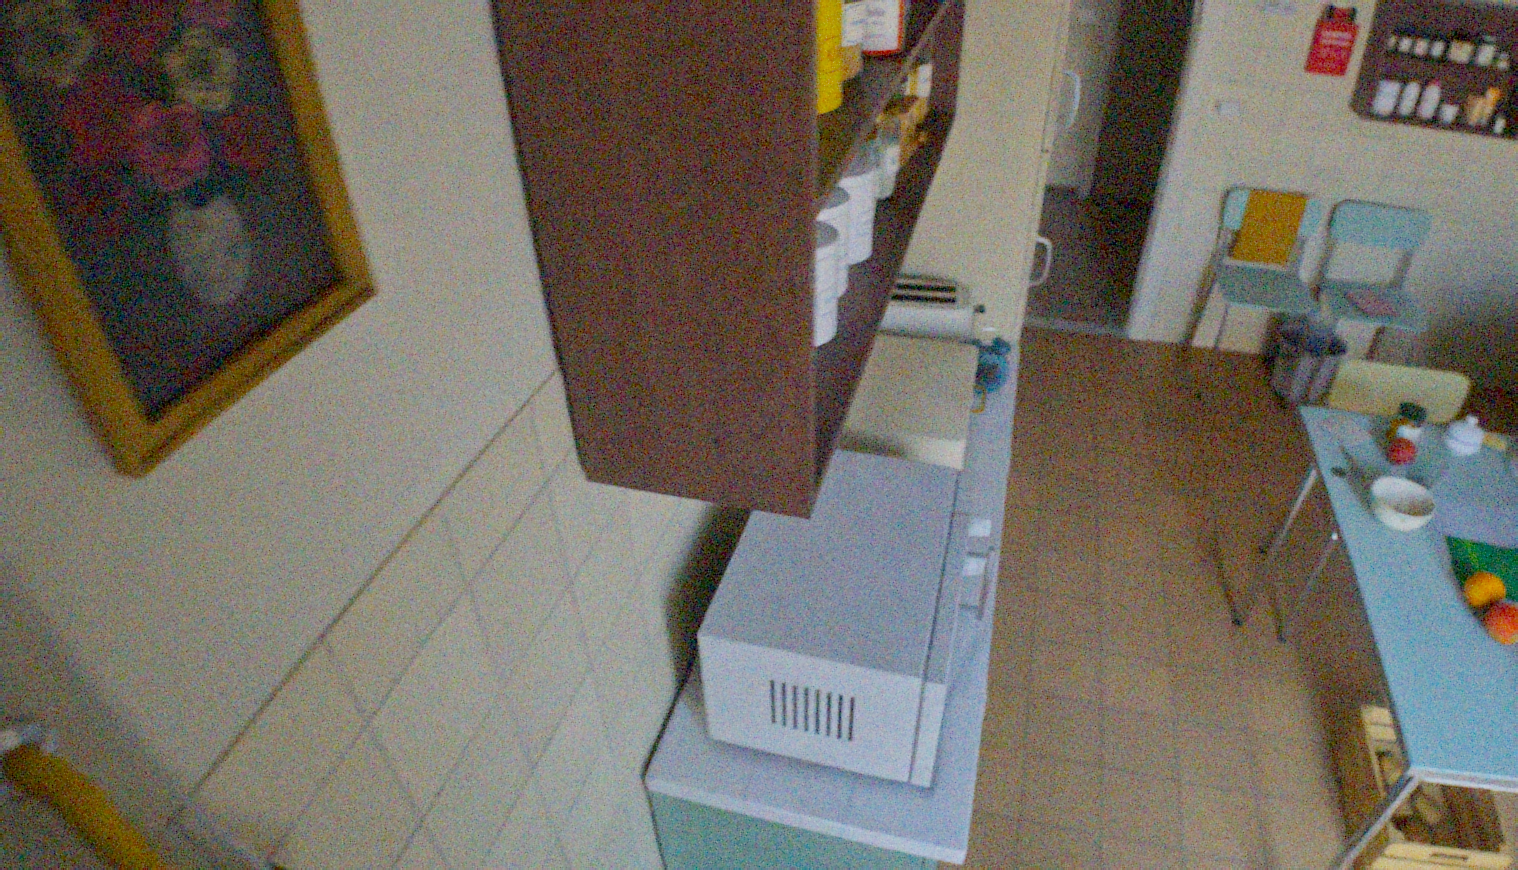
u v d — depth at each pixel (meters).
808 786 1.257
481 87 0.676
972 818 2.109
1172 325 3.893
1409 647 1.545
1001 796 2.155
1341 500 1.891
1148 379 3.700
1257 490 3.095
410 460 0.662
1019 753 2.255
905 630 1.166
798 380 0.783
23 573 0.371
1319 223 3.454
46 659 0.386
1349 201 3.369
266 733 0.538
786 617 1.188
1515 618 1.497
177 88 0.398
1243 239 3.489
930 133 1.838
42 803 0.352
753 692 1.210
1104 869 1.987
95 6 0.346
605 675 1.101
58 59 0.335
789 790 1.253
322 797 0.598
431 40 0.608
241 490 0.503
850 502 1.380
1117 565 2.807
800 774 1.274
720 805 1.262
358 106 0.549
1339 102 3.170
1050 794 2.155
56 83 0.336
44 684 0.386
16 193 0.323
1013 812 2.118
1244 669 2.450
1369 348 3.693
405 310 0.630
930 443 1.668
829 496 1.392
